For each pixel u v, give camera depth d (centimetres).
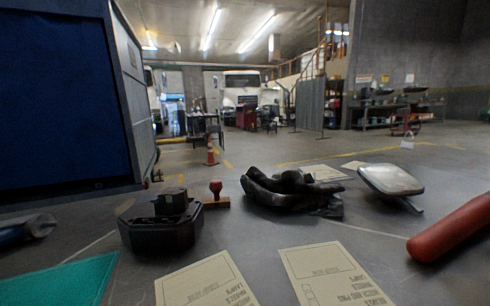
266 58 1599.0
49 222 38.0
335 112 750.8
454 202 44.9
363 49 696.2
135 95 192.5
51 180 147.5
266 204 43.2
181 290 25.7
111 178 177.6
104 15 136.5
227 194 52.1
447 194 48.5
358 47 687.1
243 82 1195.3
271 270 28.3
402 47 757.8
